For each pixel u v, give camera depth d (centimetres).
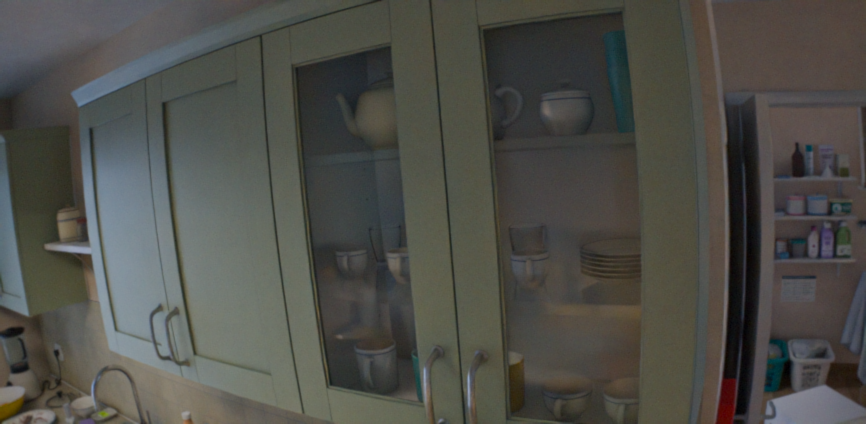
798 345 358.6
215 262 112.6
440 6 79.2
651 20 65.4
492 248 81.0
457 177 82.1
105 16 155.2
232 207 107.4
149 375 194.3
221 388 118.0
